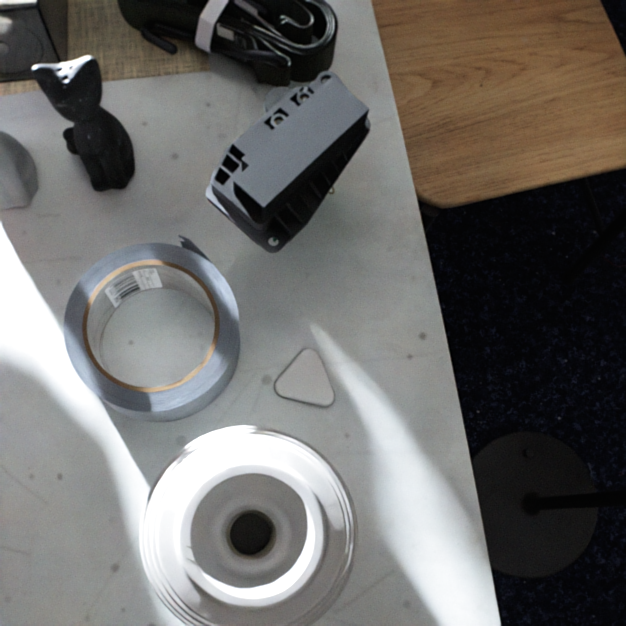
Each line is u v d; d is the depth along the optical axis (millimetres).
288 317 468
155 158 477
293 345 465
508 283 1313
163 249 422
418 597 448
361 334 470
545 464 1252
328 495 347
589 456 1278
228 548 355
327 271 474
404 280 477
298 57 458
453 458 462
